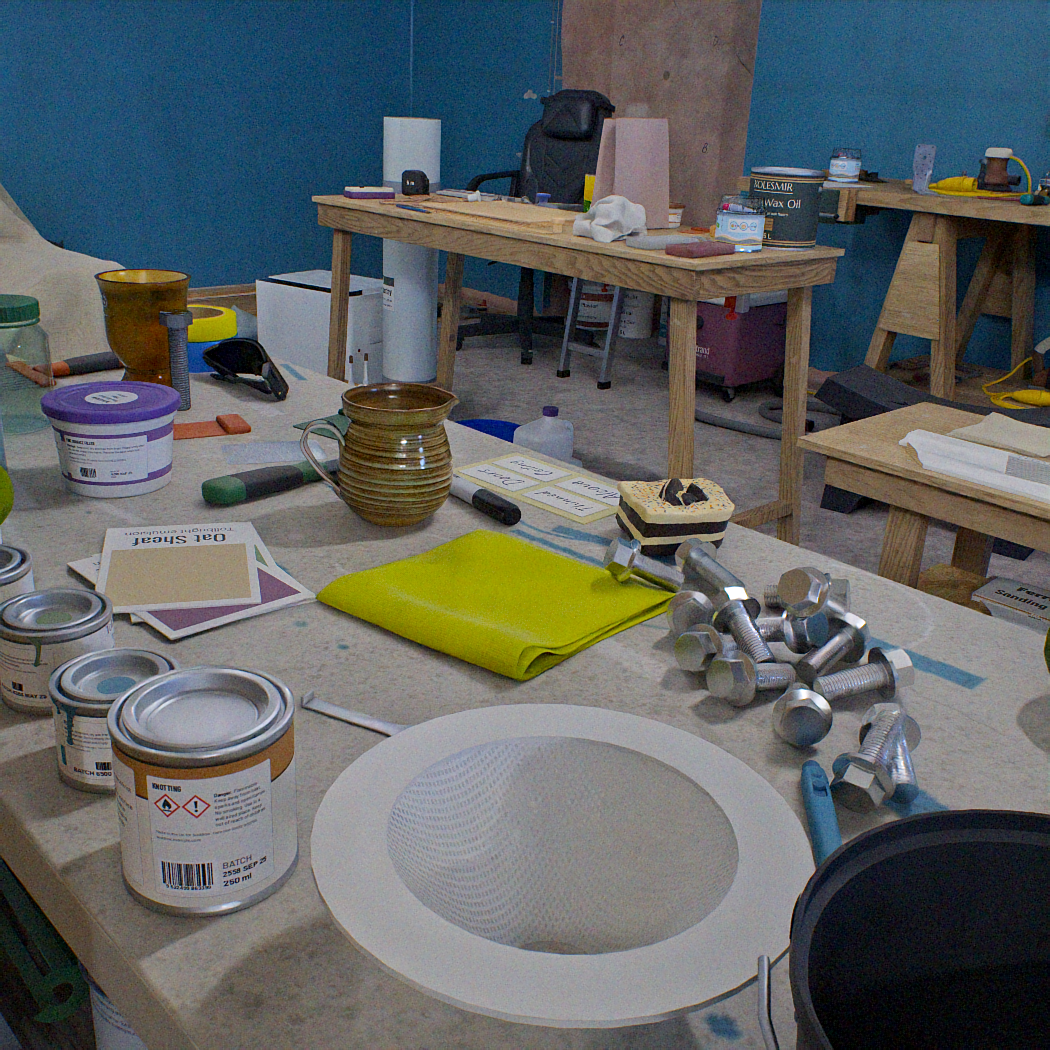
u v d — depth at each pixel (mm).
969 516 1880
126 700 476
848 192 3437
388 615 715
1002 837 330
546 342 5269
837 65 4263
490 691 652
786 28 4384
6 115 4741
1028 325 3805
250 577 769
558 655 690
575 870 505
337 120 5826
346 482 869
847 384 3119
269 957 445
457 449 1088
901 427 2164
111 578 756
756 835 419
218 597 737
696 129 5257
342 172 5937
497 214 2654
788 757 602
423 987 341
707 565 798
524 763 474
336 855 396
